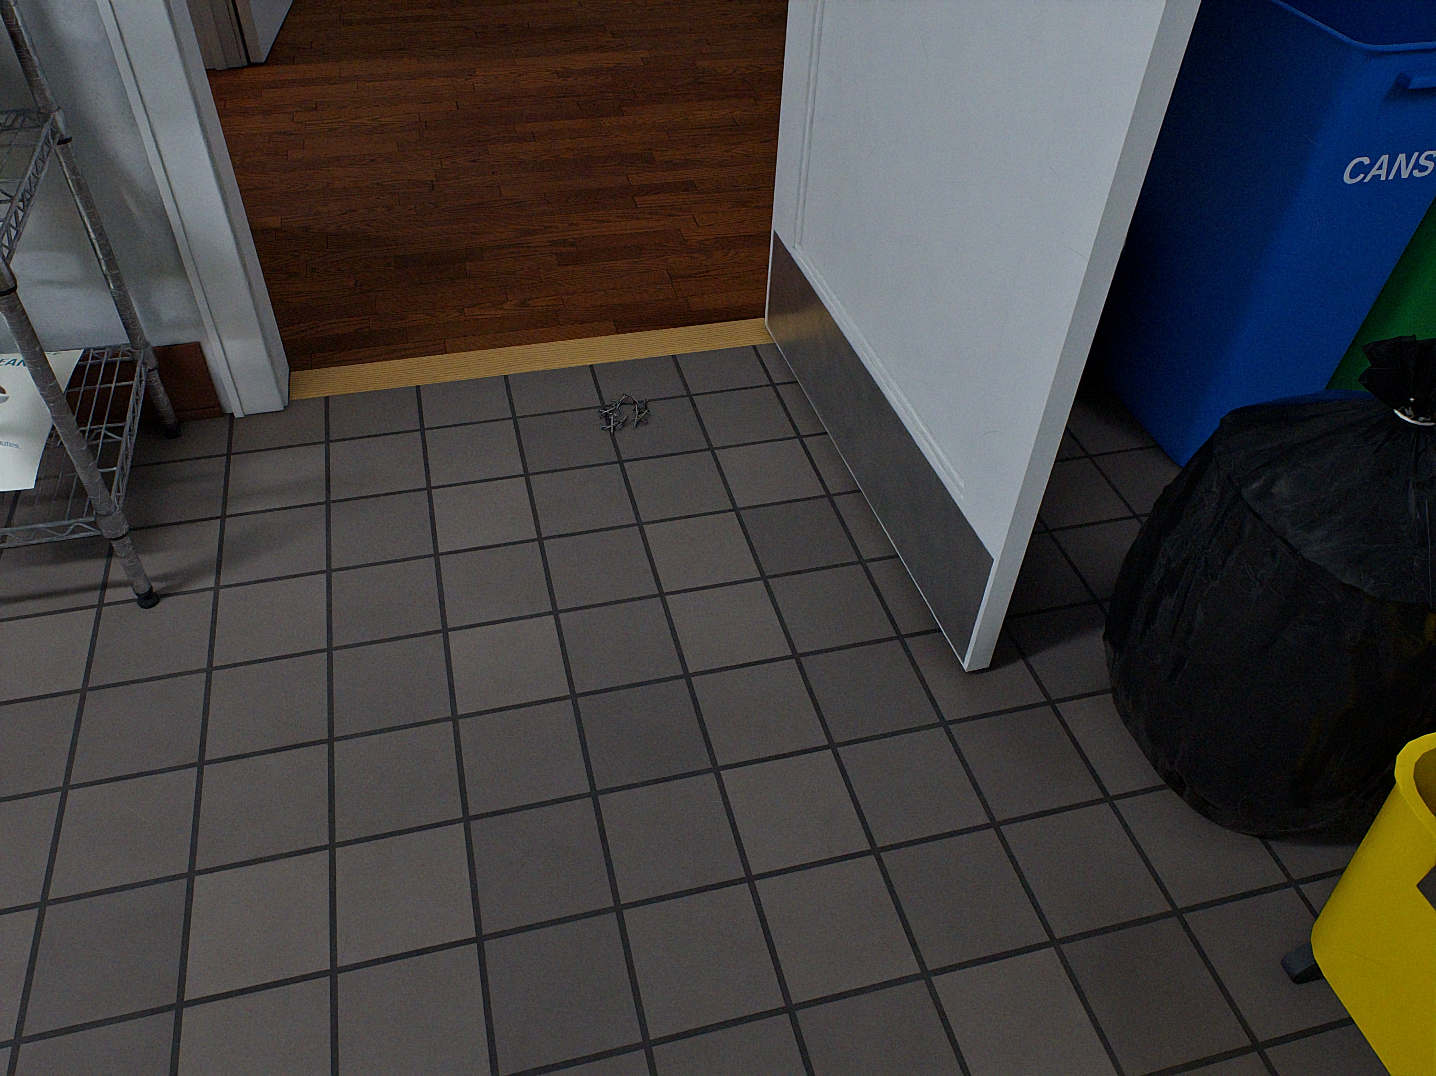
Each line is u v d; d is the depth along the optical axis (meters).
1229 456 1.214
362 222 2.443
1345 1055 1.183
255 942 1.236
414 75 3.058
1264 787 1.251
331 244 2.369
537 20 3.404
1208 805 1.355
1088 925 1.282
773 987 1.217
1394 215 1.591
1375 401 1.150
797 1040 1.176
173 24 1.505
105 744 1.422
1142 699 1.385
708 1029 1.182
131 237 1.685
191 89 1.566
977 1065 1.163
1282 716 1.184
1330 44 1.426
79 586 1.621
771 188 2.626
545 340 2.127
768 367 2.085
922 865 1.332
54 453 1.838
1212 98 1.658
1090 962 1.250
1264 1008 1.217
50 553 1.669
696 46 3.286
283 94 2.936
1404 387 1.088
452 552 1.697
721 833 1.355
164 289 1.753
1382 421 1.125
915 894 1.304
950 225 1.385
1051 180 1.135
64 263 1.686
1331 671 1.128
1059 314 1.162
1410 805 0.979
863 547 1.734
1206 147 1.690
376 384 2.001
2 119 1.531
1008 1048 1.177
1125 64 0.992
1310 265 1.619
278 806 1.363
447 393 1.993
